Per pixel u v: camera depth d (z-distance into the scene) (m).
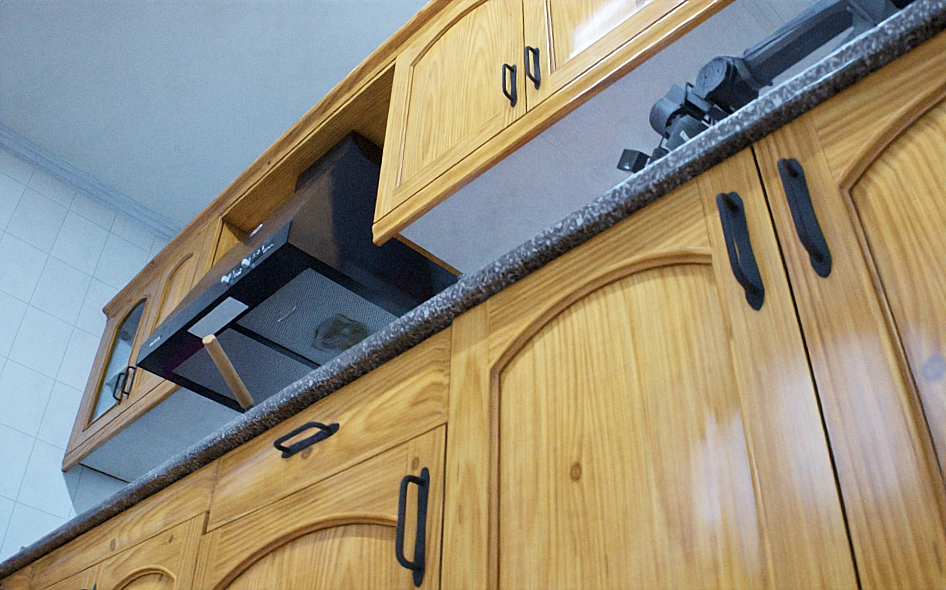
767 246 0.700
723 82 1.074
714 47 1.458
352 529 0.960
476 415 0.879
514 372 0.875
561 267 0.892
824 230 0.663
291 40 2.887
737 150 0.779
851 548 0.527
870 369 0.576
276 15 2.804
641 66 1.497
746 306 0.687
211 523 1.218
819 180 0.690
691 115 1.155
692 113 1.154
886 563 0.500
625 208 0.846
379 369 1.073
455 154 1.719
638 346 0.763
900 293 0.594
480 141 1.668
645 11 1.457
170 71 2.990
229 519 1.183
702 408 0.676
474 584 0.762
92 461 2.868
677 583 0.613
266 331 1.985
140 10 2.776
